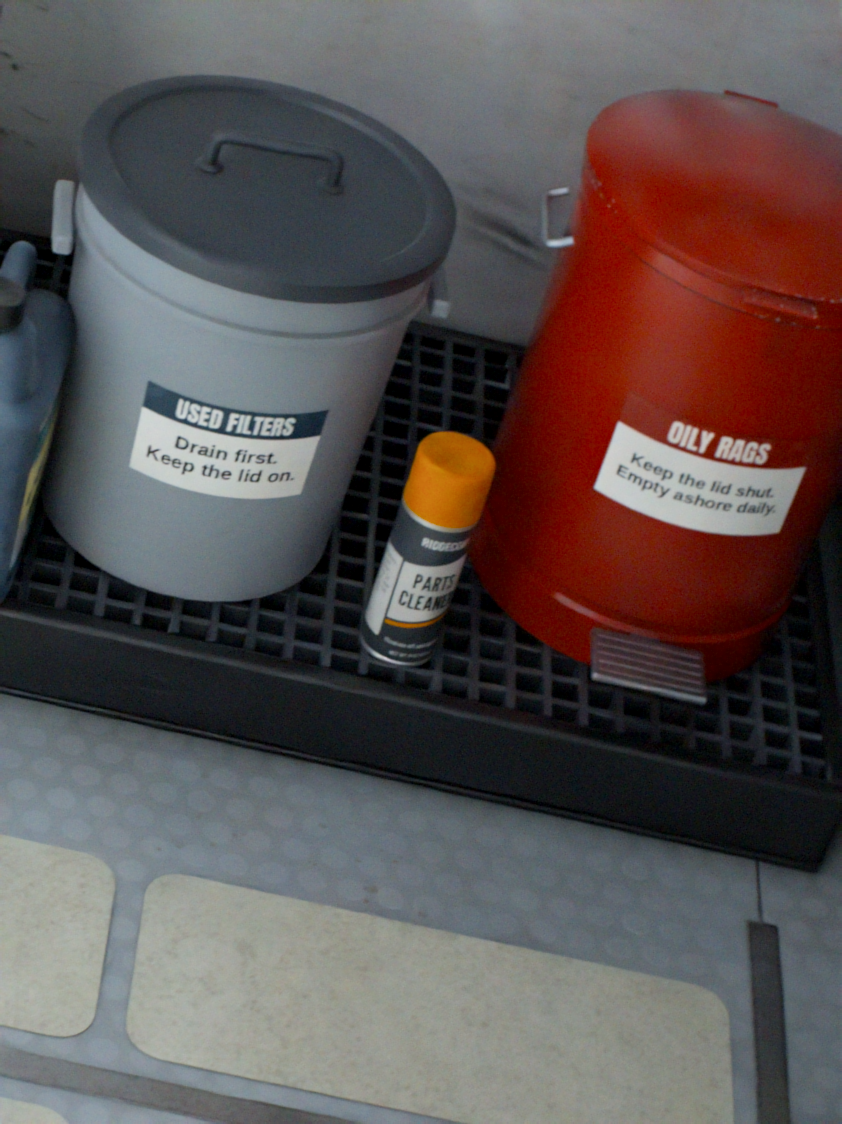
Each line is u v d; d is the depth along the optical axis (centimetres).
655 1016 232.8
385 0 263.9
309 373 230.6
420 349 281.8
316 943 232.6
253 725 246.6
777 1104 227.8
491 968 233.8
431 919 237.0
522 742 243.8
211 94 242.2
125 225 225.7
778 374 227.9
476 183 275.0
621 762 243.7
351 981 230.2
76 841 236.8
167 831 239.4
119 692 246.2
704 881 245.9
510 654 249.5
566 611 248.0
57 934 228.6
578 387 237.8
